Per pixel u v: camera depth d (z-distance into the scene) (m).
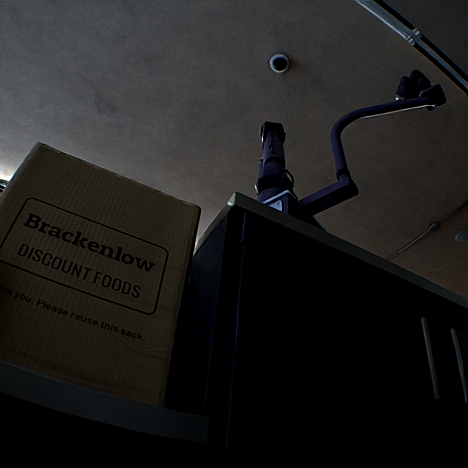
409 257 4.379
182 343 0.495
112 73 2.781
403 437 0.416
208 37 2.498
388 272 0.608
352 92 2.736
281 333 0.422
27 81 2.843
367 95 2.737
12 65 2.707
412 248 4.230
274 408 0.361
